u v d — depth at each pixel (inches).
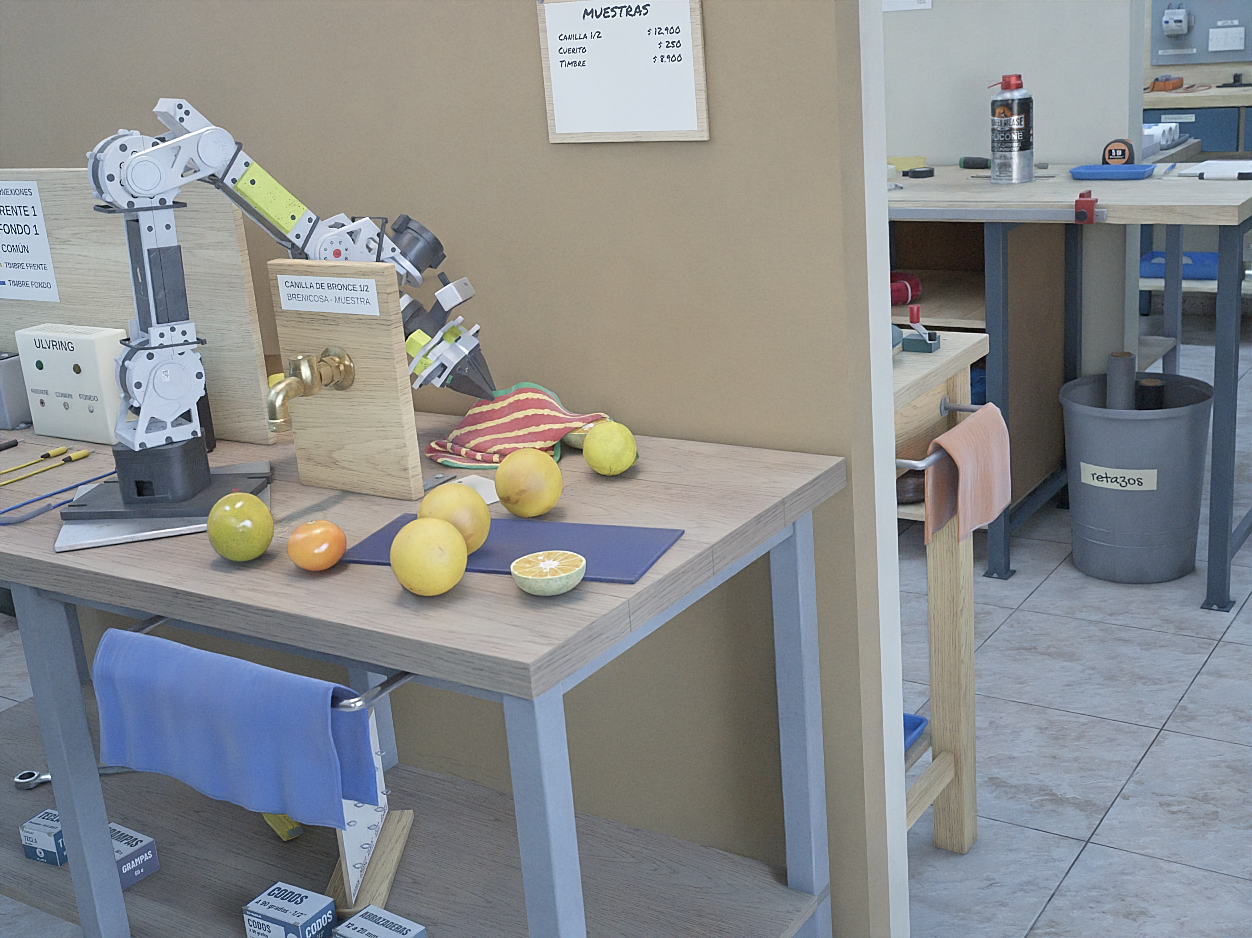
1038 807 103.63
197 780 58.83
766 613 75.45
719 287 71.50
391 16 77.44
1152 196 127.33
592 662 57.00
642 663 80.80
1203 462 136.95
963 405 88.95
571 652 53.34
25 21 92.82
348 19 79.03
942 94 155.61
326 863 81.51
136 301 69.20
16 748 97.63
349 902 76.09
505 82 74.78
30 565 65.96
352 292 67.24
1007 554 142.15
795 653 71.54
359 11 78.48
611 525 63.32
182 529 66.87
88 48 90.46
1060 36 147.61
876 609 74.35
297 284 68.96
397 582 59.49
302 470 72.41
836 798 76.40
